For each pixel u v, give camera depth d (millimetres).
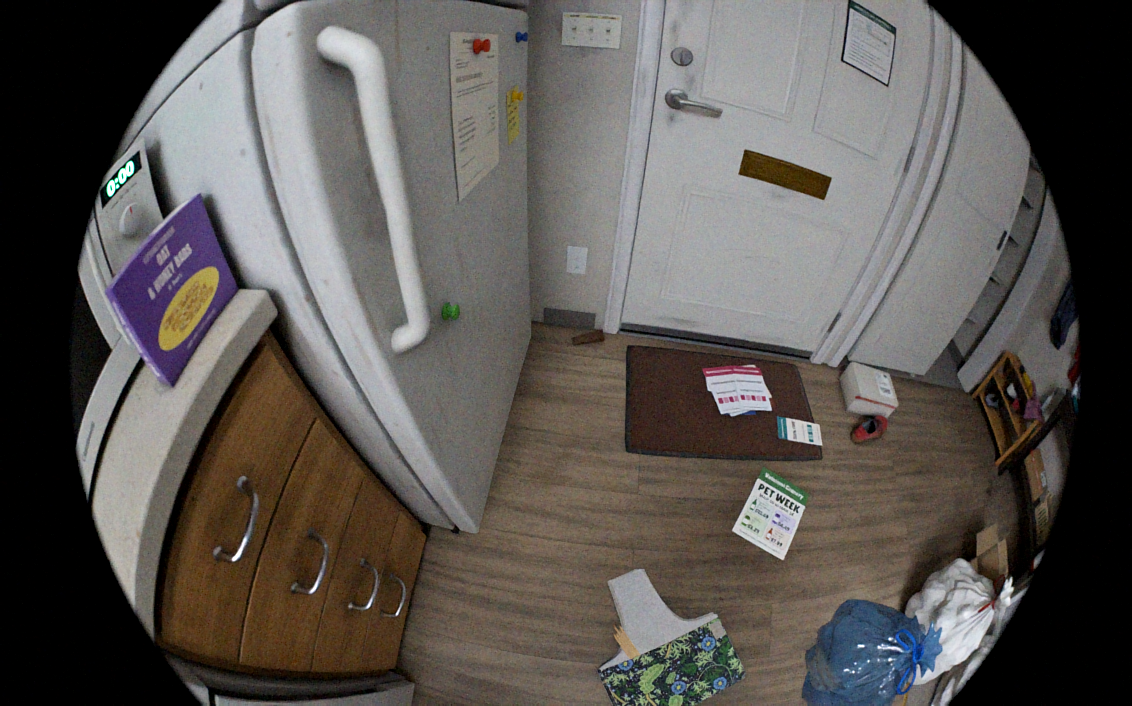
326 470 475
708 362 1489
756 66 729
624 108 917
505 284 921
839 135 806
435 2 274
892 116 675
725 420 1308
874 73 590
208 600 188
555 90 895
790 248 1165
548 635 831
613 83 860
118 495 115
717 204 1106
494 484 1129
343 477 522
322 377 444
